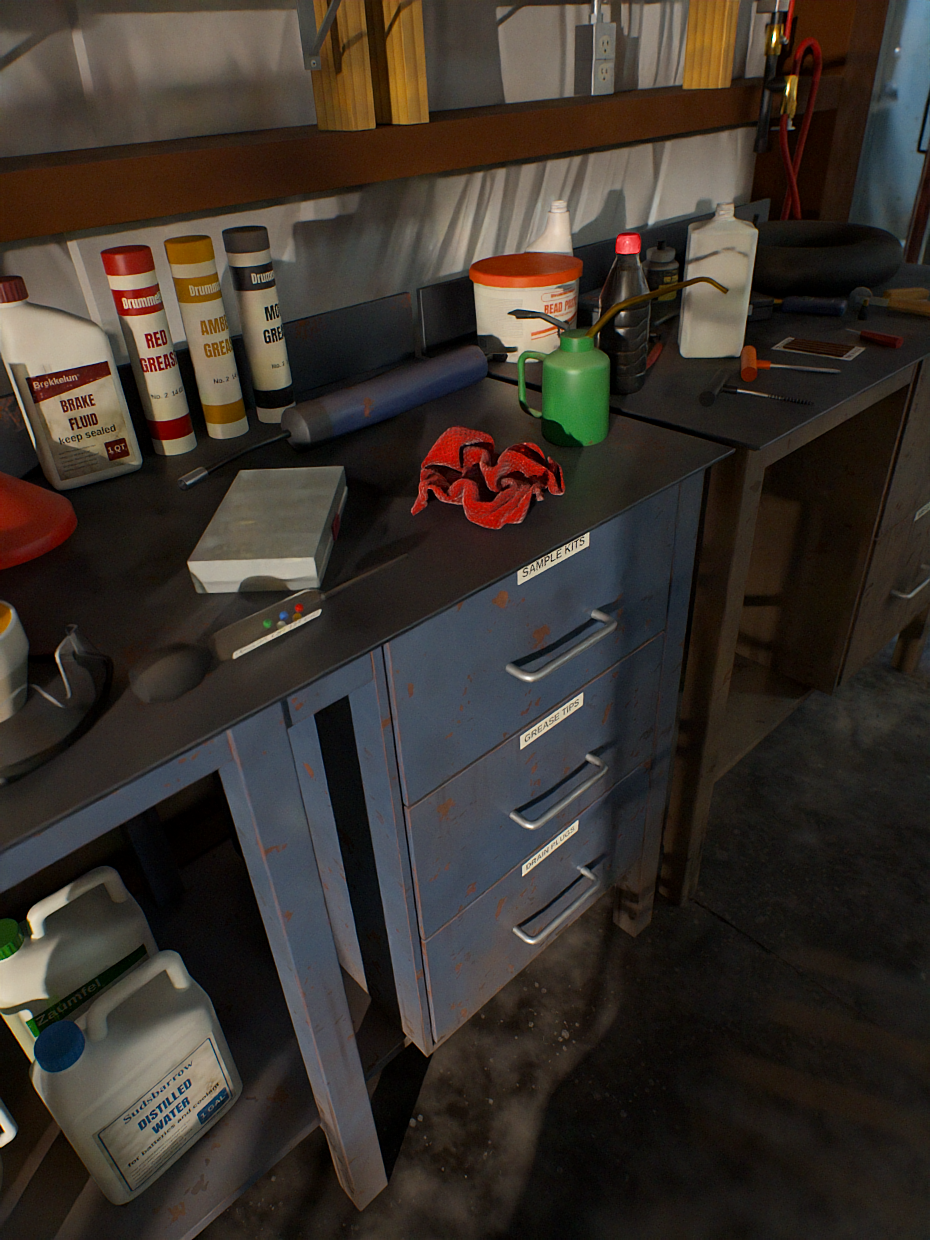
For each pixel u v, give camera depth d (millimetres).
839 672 1659
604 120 1478
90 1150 924
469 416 1126
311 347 1223
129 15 1112
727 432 1037
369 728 813
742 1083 1264
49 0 1048
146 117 1189
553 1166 1183
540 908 1169
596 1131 1218
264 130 1291
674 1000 1379
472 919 1047
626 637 1041
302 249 1410
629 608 1018
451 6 1424
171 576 809
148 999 978
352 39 1112
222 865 1429
